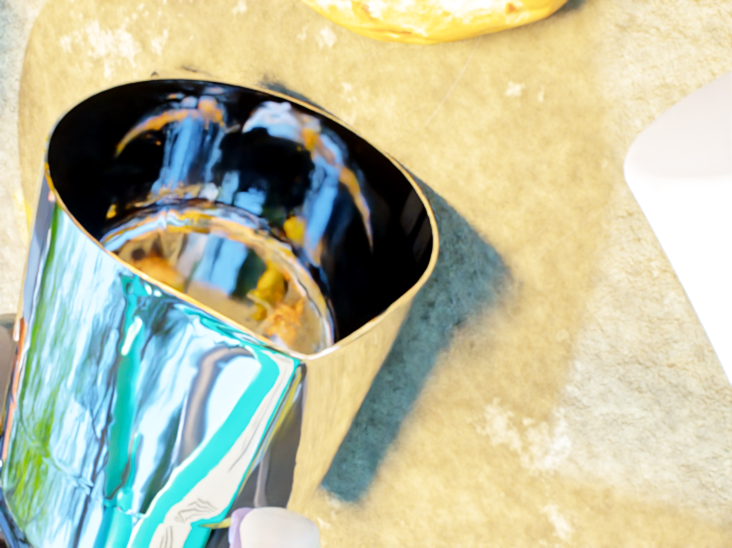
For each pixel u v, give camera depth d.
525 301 0.200
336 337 0.244
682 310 0.171
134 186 0.235
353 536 0.277
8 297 0.388
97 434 0.189
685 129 0.118
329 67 0.215
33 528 0.226
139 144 0.224
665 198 0.105
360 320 0.232
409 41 0.173
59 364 0.185
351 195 0.225
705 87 0.131
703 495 0.181
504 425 0.217
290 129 0.225
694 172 0.101
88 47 0.281
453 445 0.233
